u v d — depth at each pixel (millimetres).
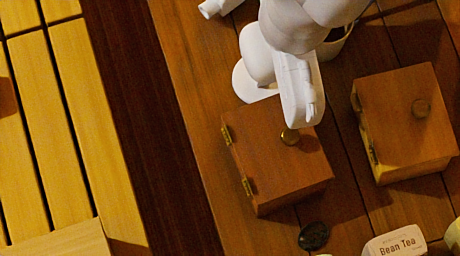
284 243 1365
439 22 1446
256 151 1339
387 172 1331
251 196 1331
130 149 2172
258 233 1369
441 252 1357
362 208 1376
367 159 1394
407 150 1335
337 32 1439
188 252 2110
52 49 1839
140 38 2240
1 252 1570
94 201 1701
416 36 1441
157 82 2212
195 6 1460
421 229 1366
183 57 1440
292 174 1329
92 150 1721
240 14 1456
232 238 1368
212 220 2127
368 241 1363
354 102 1362
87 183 1802
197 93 1425
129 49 2234
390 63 1431
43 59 1767
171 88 2207
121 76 2218
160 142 2175
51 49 1838
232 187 1387
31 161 1718
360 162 1393
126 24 2250
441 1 1455
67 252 1568
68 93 1749
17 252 1569
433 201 1376
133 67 2223
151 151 2170
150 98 2202
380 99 1355
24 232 1685
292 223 1372
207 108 1418
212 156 1399
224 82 1428
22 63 1766
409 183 1383
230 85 1427
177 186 2148
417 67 1366
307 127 1346
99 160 1716
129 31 2246
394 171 1338
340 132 1405
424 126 1343
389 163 1330
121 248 1674
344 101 1417
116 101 2202
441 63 1430
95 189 1702
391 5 1455
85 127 1732
